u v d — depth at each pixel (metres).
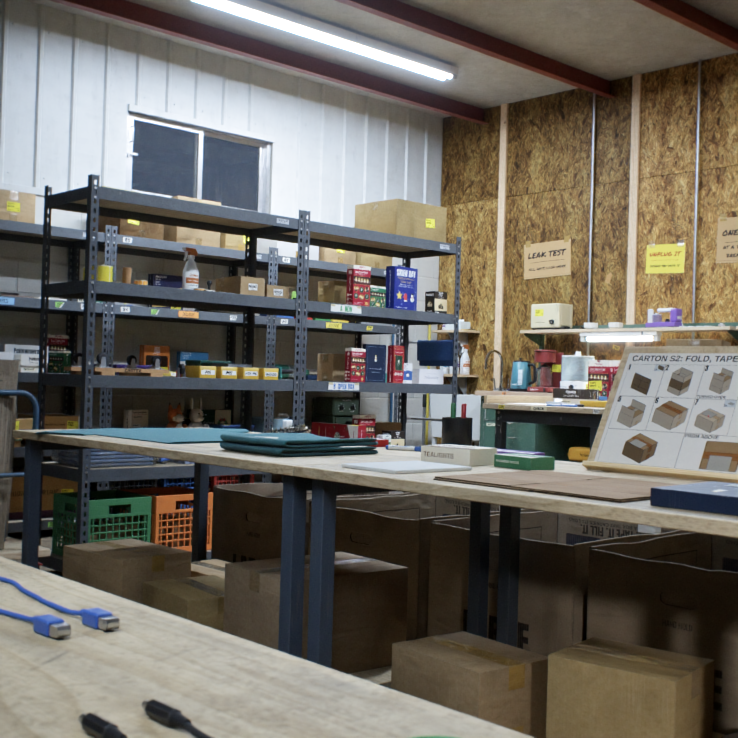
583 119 7.809
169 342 7.044
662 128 7.316
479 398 7.636
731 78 6.946
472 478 2.065
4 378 4.587
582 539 3.421
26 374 5.855
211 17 6.539
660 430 2.371
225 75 7.322
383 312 5.835
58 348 6.379
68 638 0.769
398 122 8.512
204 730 0.579
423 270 8.721
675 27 6.475
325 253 7.410
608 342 7.589
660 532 3.204
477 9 6.263
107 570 3.216
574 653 2.059
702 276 7.058
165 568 3.277
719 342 4.206
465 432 2.822
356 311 5.692
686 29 6.506
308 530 3.492
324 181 7.977
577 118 7.849
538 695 2.225
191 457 2.627
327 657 2.311
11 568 1.032
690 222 7.136
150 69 6.929
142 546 3.419
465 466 2.346
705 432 2.291
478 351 8.498
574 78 7.352
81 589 0.943
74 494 4.961
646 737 1.917
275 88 7.645
